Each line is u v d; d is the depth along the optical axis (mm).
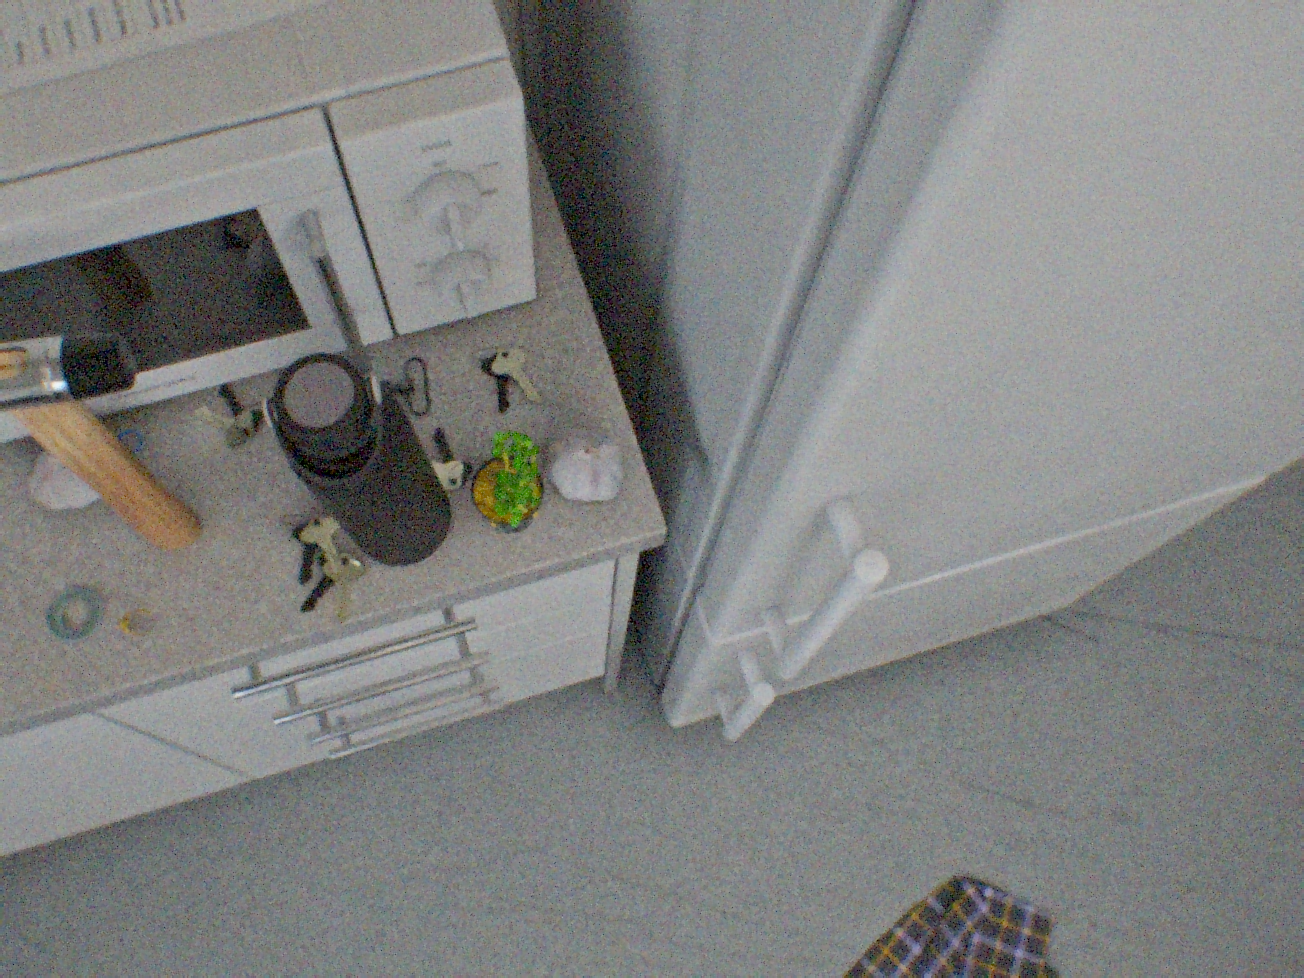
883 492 826
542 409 948
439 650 1233
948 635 1672
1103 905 1692
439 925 1679
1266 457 1134
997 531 1077
